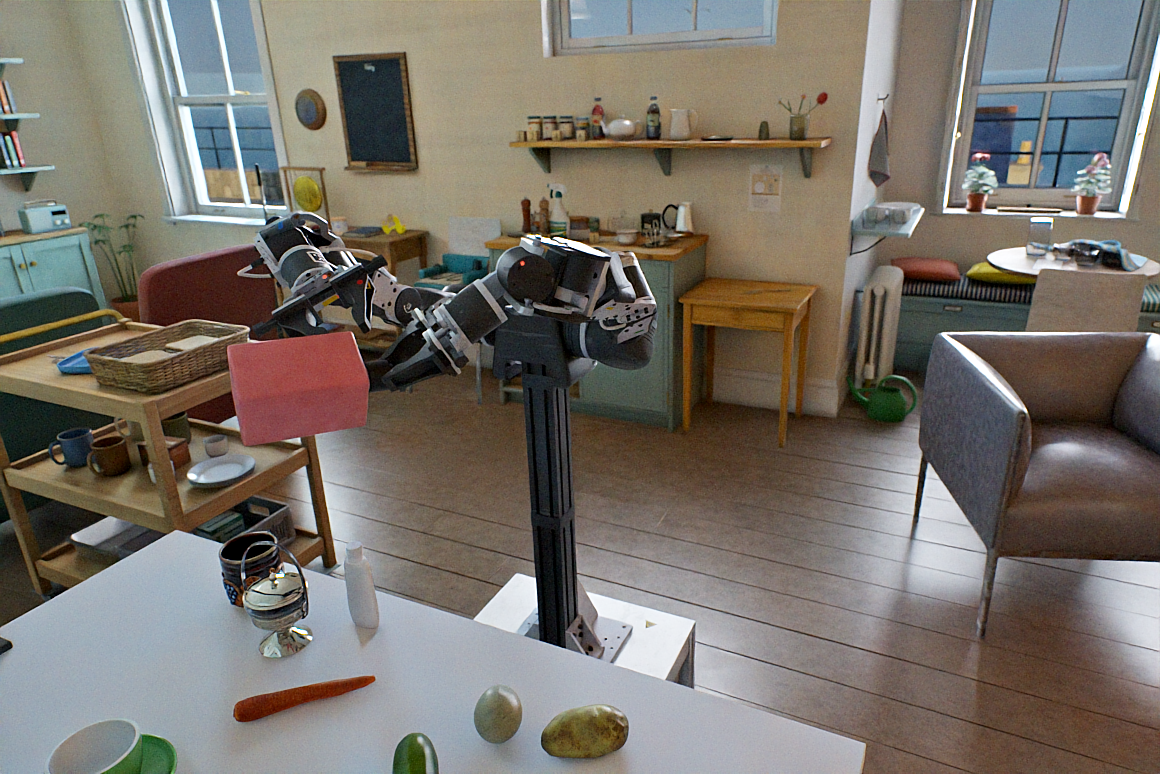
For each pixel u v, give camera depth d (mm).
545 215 3867
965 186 4330
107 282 5632
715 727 963
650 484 3216
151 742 954
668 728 964
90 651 1139
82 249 5072
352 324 5005
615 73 3703
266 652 1115
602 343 1228
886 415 3702
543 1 3765
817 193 3482
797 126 3270
